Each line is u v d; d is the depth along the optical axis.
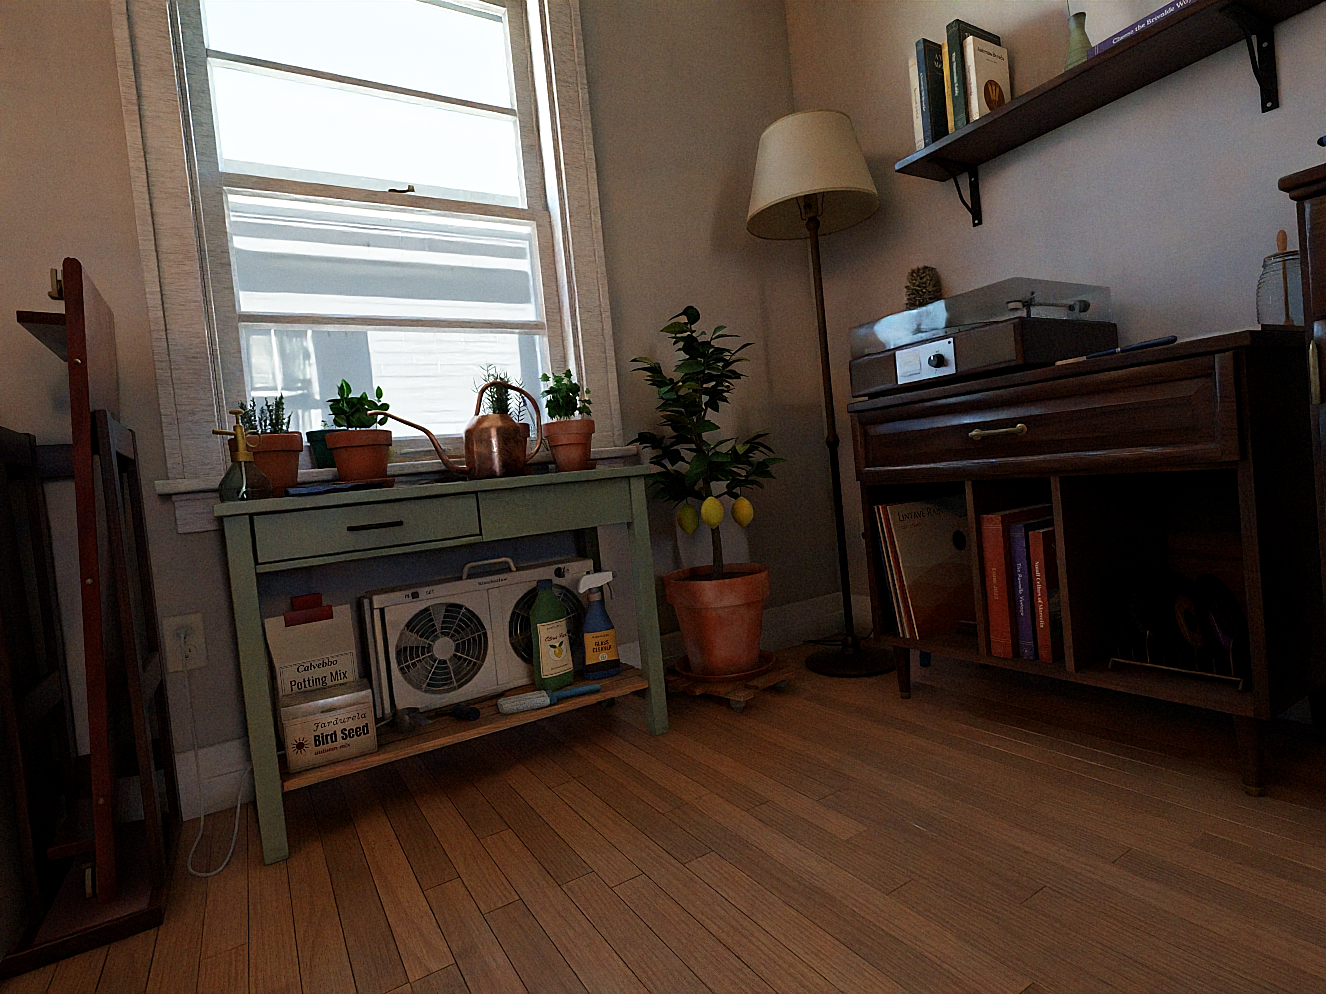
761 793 1.248
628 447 1.880
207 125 1.541
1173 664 1.252
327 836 1.248
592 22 1.918
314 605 1.415
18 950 0.946
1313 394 0.882
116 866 1.047
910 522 1.642
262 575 1.473
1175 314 1.445
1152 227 1.464
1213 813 1.043
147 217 1.364
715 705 1.735
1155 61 1.351
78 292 1.034
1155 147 1.445
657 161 2.019
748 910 0.924
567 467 1.503
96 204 1.342
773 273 2.241
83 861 1.079
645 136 1.999
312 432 1.513
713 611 1.691
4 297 1.269
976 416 1.362
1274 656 1.033
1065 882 0.917
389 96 1.756
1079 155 1.572
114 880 1.040
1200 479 1.401
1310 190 0.871
